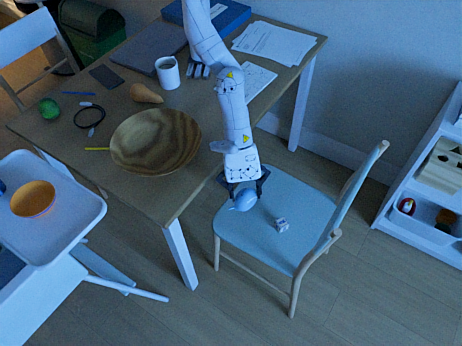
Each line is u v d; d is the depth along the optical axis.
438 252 1.593
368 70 1.487
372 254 1.659
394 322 1.476
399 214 1.594
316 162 1.998
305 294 1.557
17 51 1.507
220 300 1.552
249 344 1.442
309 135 1.960
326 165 1.983
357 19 1.359
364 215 1.785
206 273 1.627
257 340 1.450
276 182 1.379
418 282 1.574
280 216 1.287
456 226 1.618
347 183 1.183
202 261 1.663
